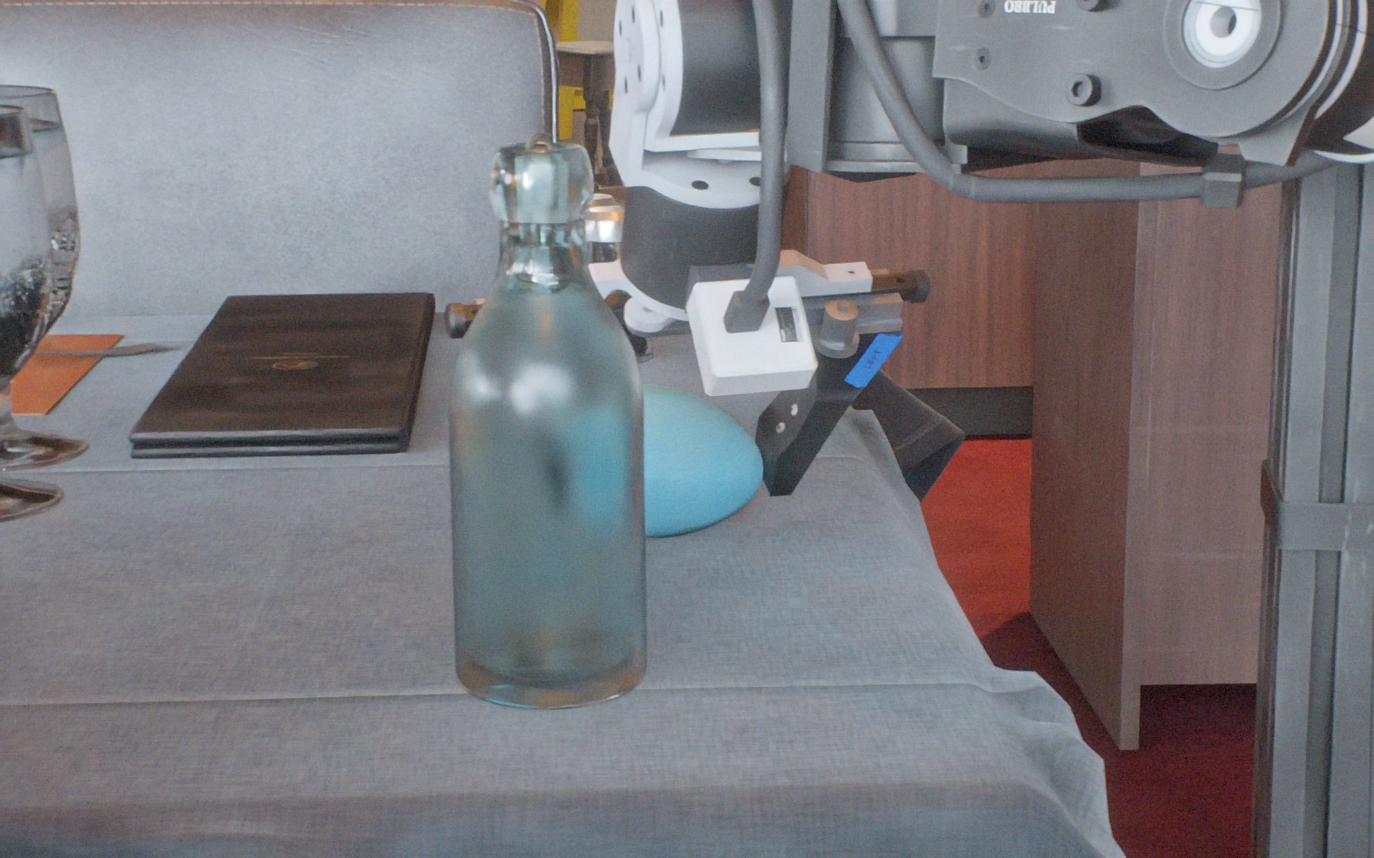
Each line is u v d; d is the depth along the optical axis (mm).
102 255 1576
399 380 1184
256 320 1352
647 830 673
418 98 1583
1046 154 723
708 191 810
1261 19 615
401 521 969
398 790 680
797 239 4523
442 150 1586
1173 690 3070
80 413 1175
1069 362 3101
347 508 990
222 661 796
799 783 683
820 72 730
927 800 678
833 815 675
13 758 710
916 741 715
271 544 937
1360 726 830
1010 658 3199
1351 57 617
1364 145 659
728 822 672
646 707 746
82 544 940
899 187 4325
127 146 1572
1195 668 2842
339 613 847
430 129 1584
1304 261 799
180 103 1573
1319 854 852
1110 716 2906
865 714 738
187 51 1574
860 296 887
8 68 1569
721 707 746
